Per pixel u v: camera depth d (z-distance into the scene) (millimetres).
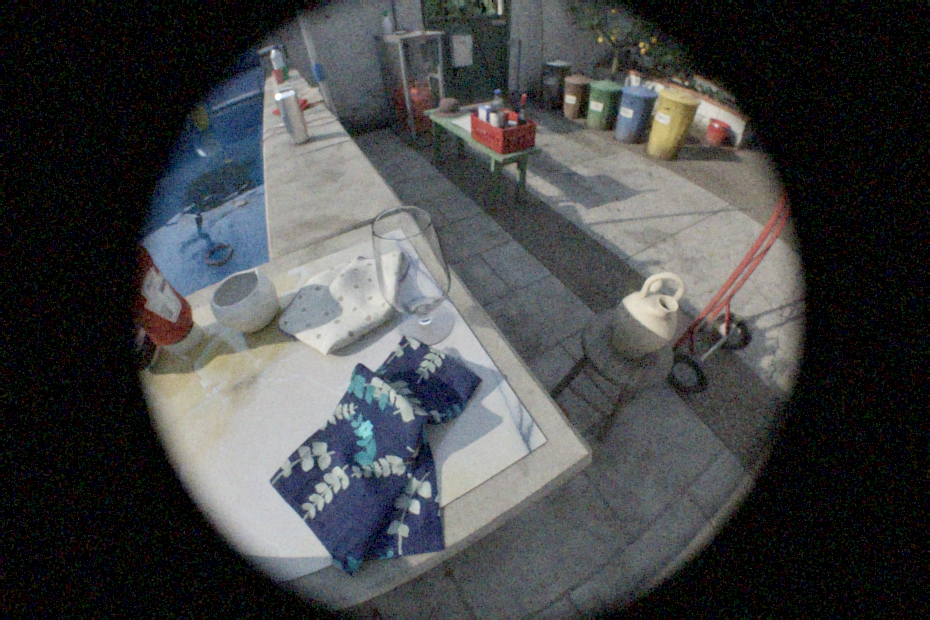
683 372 1177
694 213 2139
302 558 235
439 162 2738
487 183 2475
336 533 243
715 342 1389
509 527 954
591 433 1151
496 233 2018
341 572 231
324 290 453
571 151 2877
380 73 3095
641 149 2930
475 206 2248
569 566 863
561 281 1705
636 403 1218
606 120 3182
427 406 316
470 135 2019
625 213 2138
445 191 2413
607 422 1047
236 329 376
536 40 3624
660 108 2507
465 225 2092
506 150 1793
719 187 2426
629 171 2588
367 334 401
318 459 293
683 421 1151
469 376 331
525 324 1512
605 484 1025
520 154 1812
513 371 359
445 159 2819
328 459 295
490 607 797
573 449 298
